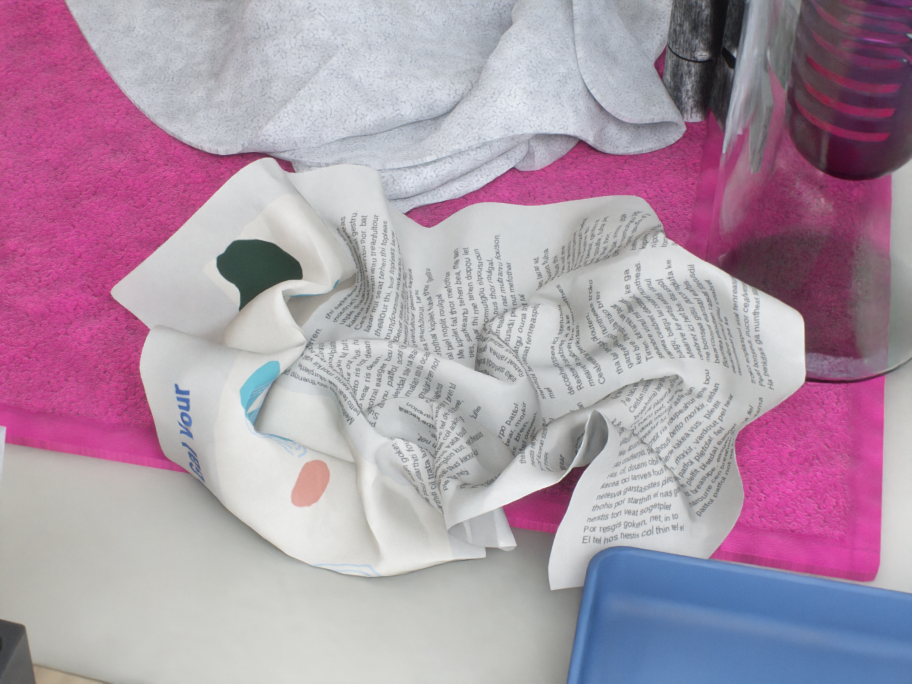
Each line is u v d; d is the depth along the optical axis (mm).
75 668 562
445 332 643
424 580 585
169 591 580
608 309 607
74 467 611
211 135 700
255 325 602
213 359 576
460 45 717
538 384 628
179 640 569
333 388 590
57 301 652
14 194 686
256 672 562
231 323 611
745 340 592
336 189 642
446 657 567
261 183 618
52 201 684
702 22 689
